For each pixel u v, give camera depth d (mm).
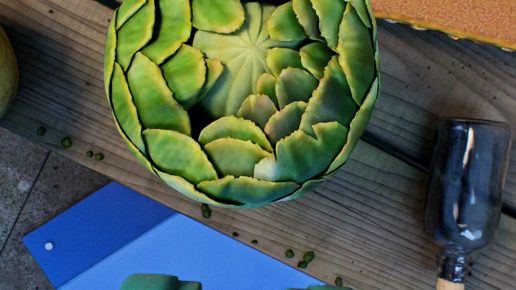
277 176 119
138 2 132
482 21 223
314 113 112
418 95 267
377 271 272
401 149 271
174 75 111
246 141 113
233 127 114
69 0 251
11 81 212
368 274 272
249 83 106
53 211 1026
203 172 125
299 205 267
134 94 123
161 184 261
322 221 268
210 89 113
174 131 122
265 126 110
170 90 112
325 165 131
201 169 124
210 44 108
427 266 274
